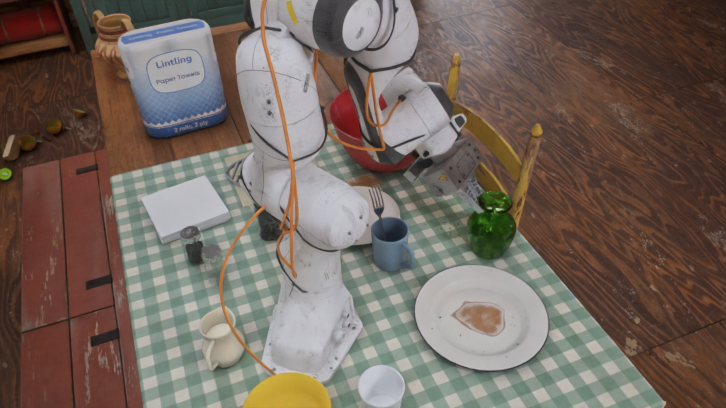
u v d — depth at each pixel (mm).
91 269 1797
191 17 3707
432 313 1248
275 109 844
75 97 3338
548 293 1298
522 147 2904
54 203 2016
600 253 2394
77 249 1859
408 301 1291
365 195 1530
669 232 2467
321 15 772
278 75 816
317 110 895
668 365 2024
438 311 1263
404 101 1148
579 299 2232
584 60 3471
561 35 3694
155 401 1140
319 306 1145
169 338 1242
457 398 1125
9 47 3618
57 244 1877
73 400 1489
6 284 2366
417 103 1136
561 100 3184
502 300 1282
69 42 3630
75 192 2054
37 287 1753
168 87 1652
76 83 3445
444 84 3338
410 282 1329
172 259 1401
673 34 3661
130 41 1584
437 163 1286
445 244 1410
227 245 1429
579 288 2270
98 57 2106
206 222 1460
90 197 2033
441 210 1495
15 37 3595
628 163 2792
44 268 1806
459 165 1271
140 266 1389
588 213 2560
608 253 2393
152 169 1646
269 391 1102
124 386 1514
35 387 1515
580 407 1107
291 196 907
